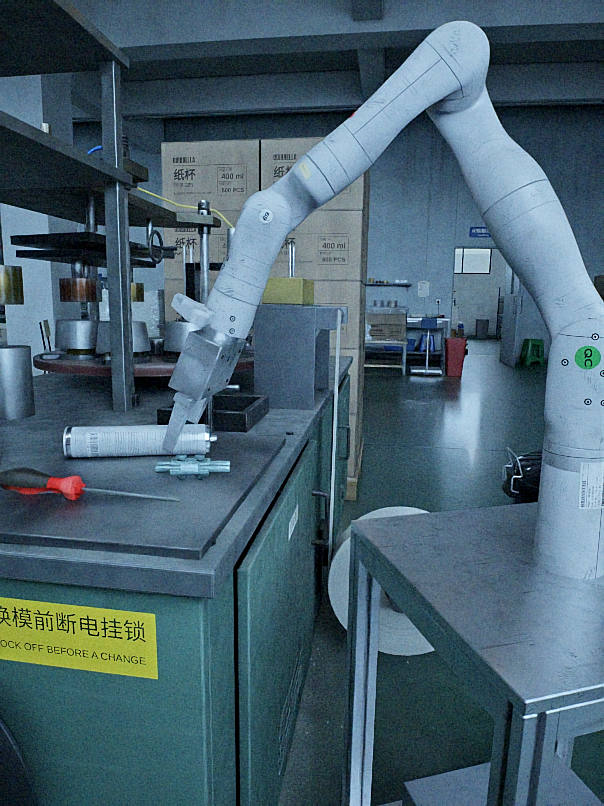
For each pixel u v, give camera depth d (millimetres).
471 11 5703
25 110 6455
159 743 600
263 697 807
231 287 791
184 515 639
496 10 5666
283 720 995
